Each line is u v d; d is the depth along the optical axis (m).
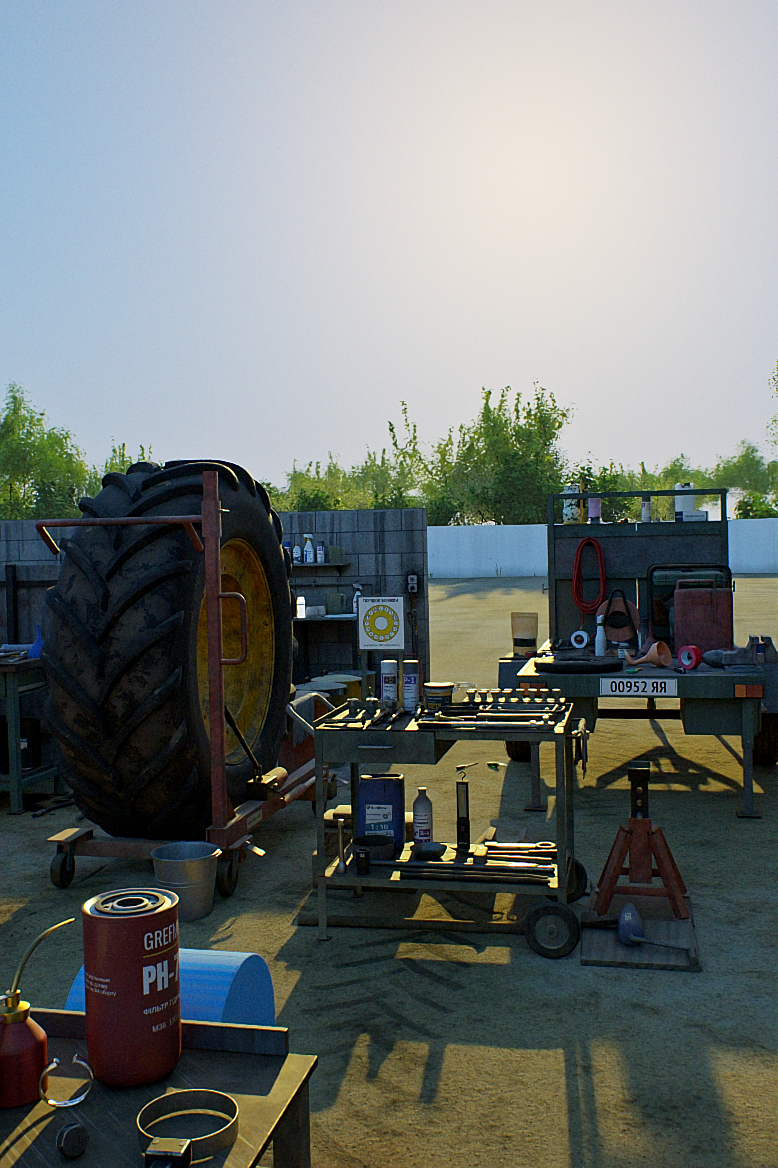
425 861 4.315
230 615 5.963
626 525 7.944
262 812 5.099
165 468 5.274
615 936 4.062
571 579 8.047
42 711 7.311
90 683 4.658
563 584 8.061
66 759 4.838
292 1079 1.407
